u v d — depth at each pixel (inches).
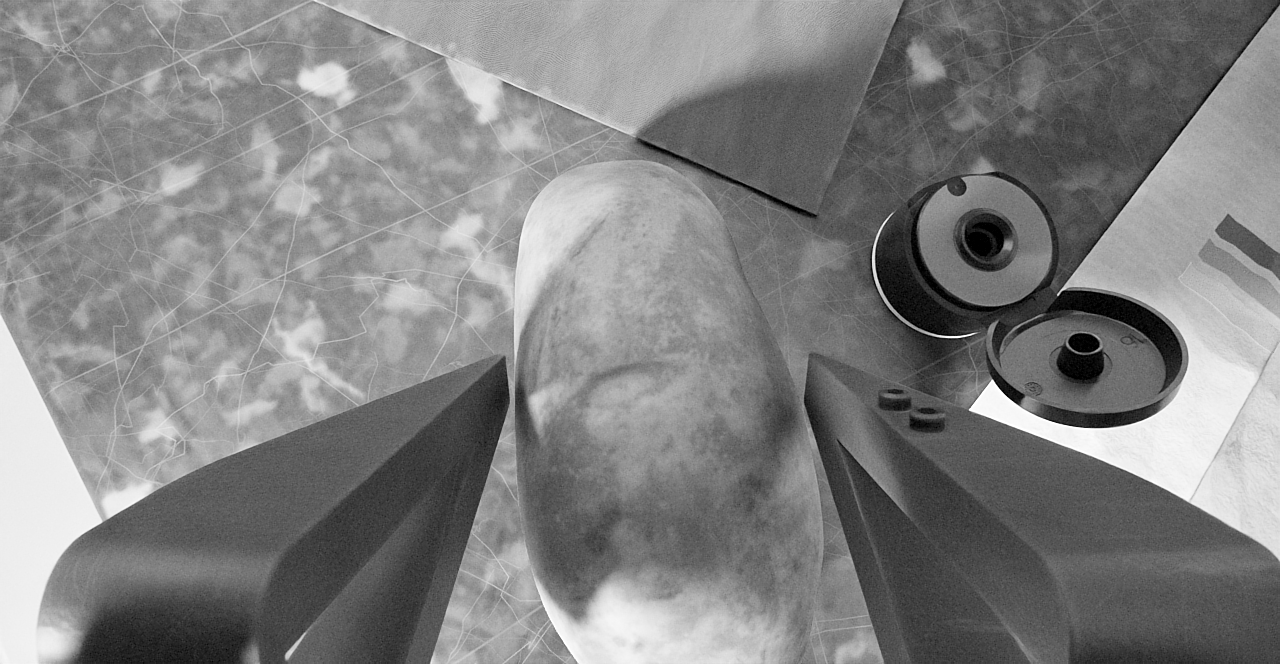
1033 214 6.90
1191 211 7.85
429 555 4.58
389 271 7.36
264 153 7.49
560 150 7.67
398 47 7.76
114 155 7.41
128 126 7.46
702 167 7.72
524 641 6.85
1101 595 2.72
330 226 7.41
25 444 9.35
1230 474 7.35
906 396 4.36
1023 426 7.36
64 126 7.43
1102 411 5.79
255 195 7.42
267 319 7.22
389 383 7.18
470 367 5.33
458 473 4.98
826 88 7.86
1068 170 7.94
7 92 7.46
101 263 7.22
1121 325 6.53
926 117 7.95
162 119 7.50
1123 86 8.14
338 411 7.11
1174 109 8.13
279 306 7.25
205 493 3.36
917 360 7.50
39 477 9.29
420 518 4.76
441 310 7.32
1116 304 6.53
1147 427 7.45
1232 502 7.30
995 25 8.18
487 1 7.81
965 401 7.46
